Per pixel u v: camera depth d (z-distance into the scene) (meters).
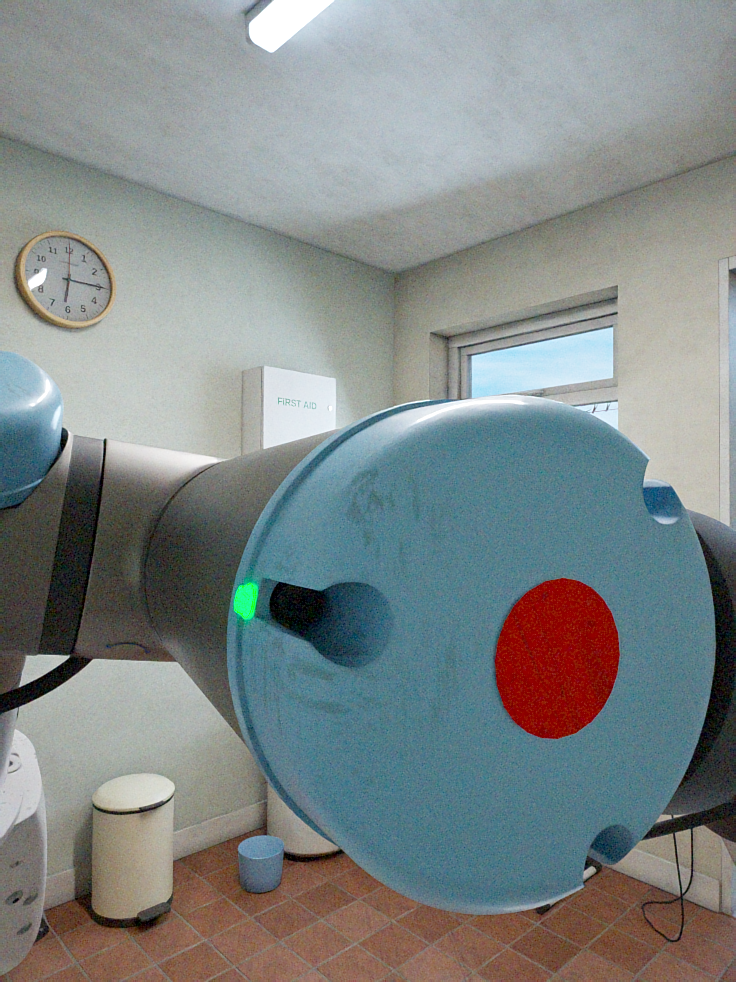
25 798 0.233
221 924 2.040
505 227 2.682
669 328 2.270
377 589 0.066
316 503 0.074
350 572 0.066
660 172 2.240
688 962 1.882
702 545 0.121
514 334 2.884
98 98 1.855
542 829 0.074
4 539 0.157
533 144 2.074
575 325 2.692
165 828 2.105
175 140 2.064
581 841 0.077
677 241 2.256
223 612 0.088
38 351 2.119
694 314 2.212
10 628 0.164
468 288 2.901
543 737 0.074
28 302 2.086
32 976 1.809
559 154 2.131
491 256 2.815
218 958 1.885
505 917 2.084
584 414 0.081
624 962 1.879
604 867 2.382
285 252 2.788
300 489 0.081
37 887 0.249
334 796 0.066
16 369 0.170
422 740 0.068
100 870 2.041
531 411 0.077
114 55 1.679
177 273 2.451
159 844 2.082
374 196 2.424
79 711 2.195
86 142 2.079
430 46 1.639
